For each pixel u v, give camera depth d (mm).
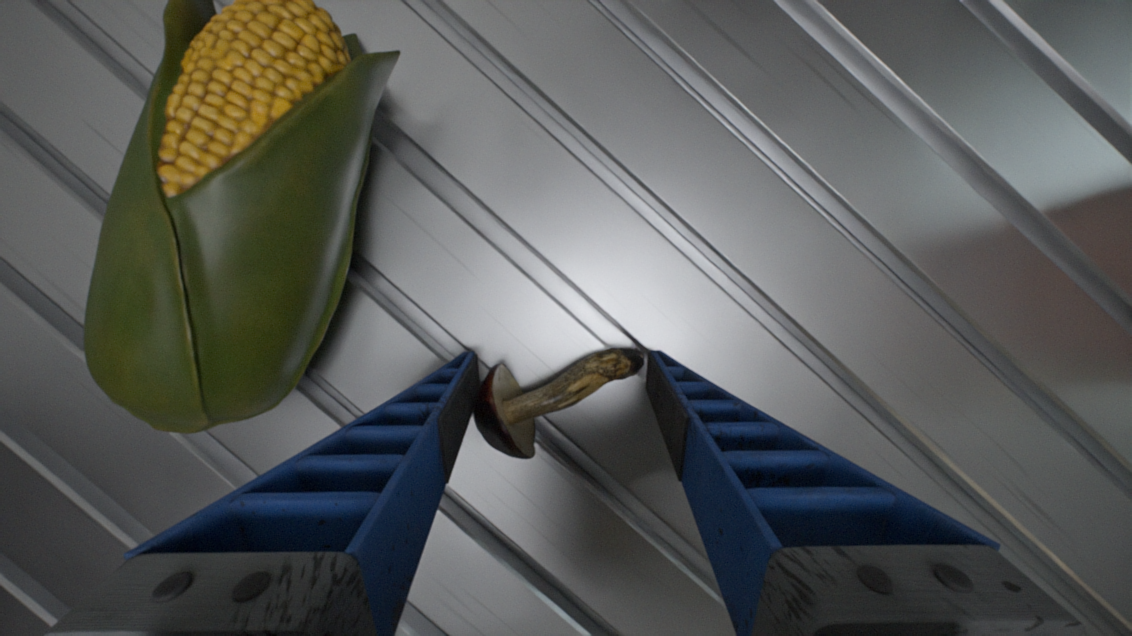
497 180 163
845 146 163
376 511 74
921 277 166
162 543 69
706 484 95
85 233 164
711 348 166
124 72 169
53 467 172
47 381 167
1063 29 161
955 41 161
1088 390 167
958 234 164
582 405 167
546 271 177
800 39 161
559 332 166
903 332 166
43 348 166
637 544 170
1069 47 161
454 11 160
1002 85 162
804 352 178
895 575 61
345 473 91
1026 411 167
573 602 184
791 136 162
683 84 173
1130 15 160
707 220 164
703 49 161
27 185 163
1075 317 166
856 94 162
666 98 162
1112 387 167
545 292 166
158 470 169
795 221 164
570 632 172
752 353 166
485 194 163
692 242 174
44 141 174
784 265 165
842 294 165
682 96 162
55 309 174
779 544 66
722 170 163
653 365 146
